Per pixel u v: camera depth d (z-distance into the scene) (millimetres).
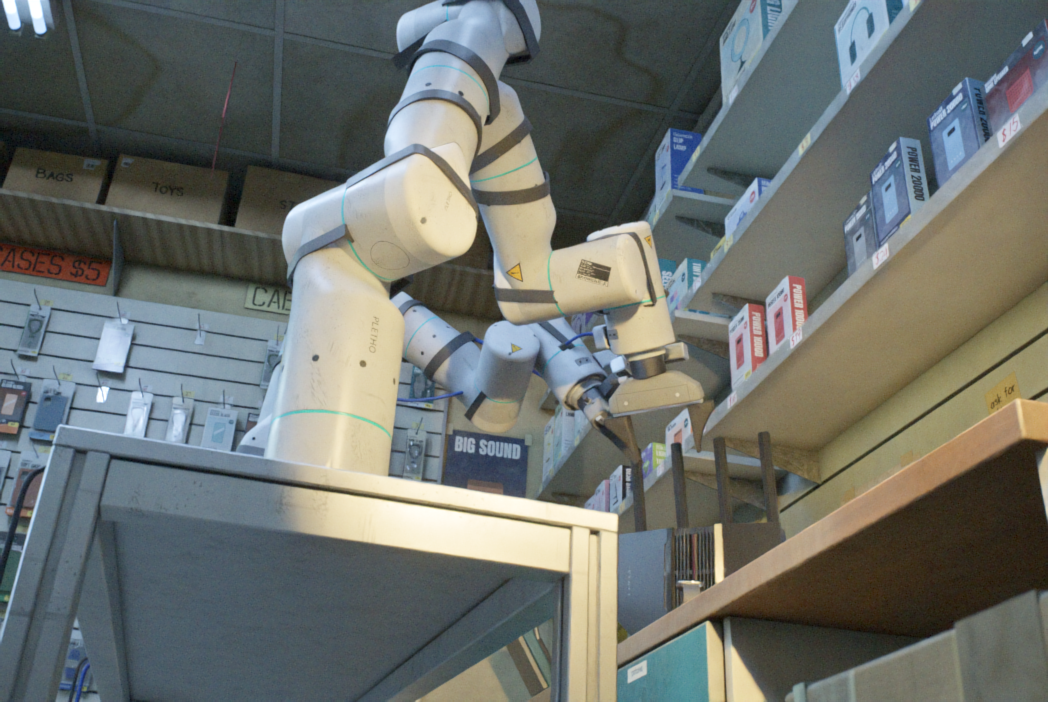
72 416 3249
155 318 3457
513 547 805
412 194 1056
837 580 1001
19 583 688
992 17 1500
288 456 982
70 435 741
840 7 1937
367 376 1030
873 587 1014
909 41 1553
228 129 3394
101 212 3297
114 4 2928
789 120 2222
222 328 3492
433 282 3550
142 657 1465
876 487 853
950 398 1701
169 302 3516
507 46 1315
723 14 2823
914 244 1434
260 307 3571
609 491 2723
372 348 1046
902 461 1792
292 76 3150
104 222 3347
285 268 3530
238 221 3382
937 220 1382
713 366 2526
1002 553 899
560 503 3487
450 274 3497
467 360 1936
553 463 3328
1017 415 694
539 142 3352
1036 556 901
